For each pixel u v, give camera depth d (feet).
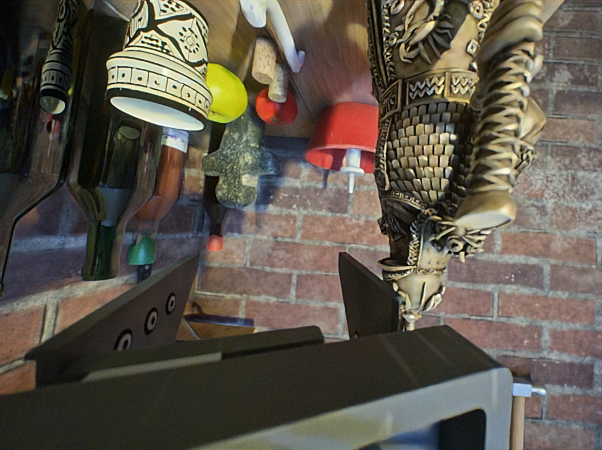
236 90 1.085
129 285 1.437
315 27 0.828
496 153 0.192
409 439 0.188
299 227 2.014
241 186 1.407
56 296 1.096
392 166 0.376
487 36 0.226
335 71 1.064
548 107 2.040
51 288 1.074
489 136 0.202
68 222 1.118
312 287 1.970
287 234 2.012
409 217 0.392
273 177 2.048
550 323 1.910
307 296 1.967
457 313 1.927
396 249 0.418
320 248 1.995
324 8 0.751
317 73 1.089
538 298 1.927
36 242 1.018
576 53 2.061
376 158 0.409
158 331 0.270
